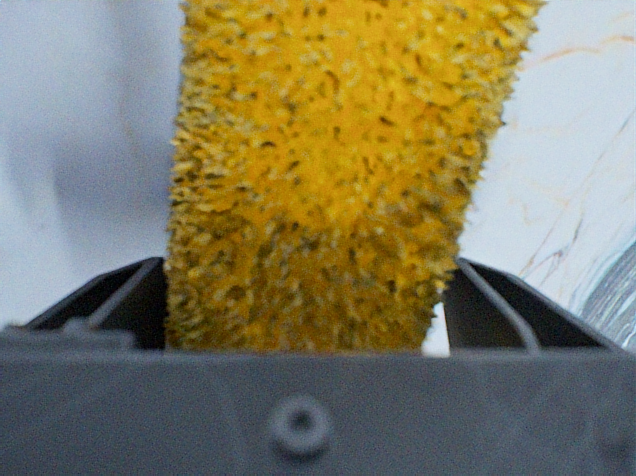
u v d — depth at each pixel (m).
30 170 0.131
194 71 0.083
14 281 0.145
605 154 0.162
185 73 0.093
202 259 0.095
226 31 0.076
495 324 0.087
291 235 0.082
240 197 0.083
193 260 0.098
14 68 0.118
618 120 0.156
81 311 0.099
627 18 0.140
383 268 0.086
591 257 0.183
